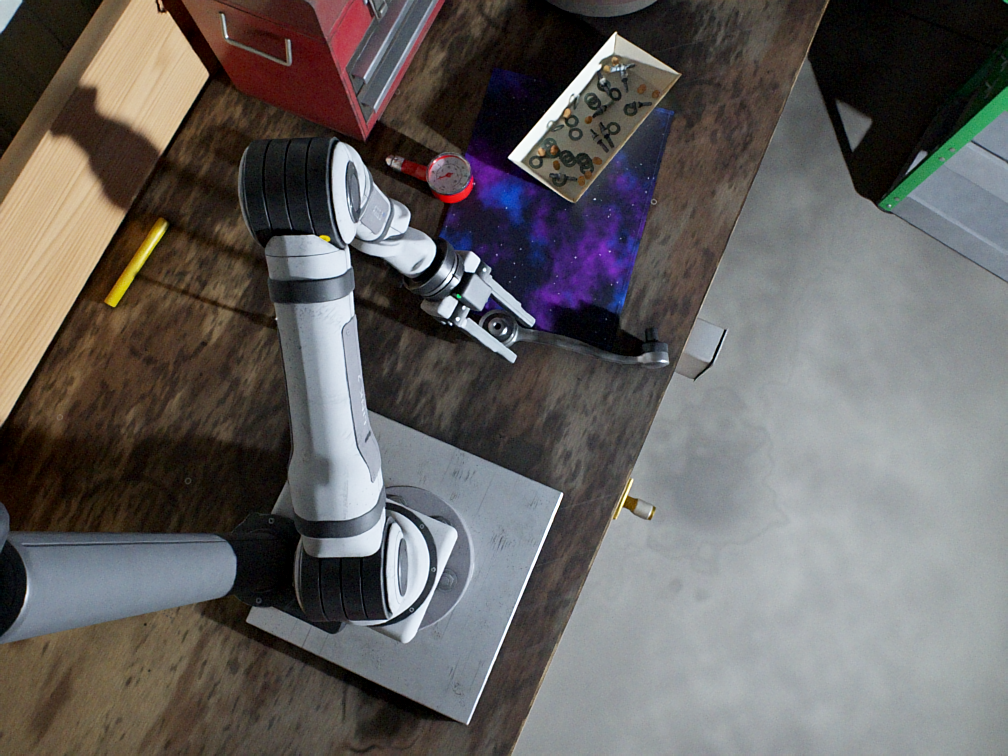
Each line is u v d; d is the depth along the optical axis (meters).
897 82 2.016
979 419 1.820
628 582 1.759
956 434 1.814
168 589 0.441
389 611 0.570
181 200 0.984
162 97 0.943
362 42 0.863
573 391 0.920
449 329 0.939
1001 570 1.745
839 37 2.048
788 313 1.887
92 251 0.942
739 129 0.989
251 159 0.437
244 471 0.908
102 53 0.820
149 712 0.852
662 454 1.820
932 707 1.686
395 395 0.923
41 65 0.905
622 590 1.755
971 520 1.771
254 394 0.927
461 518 0.845
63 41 0.924
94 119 0.850
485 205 0.972
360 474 0.510
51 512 0.902
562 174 0.977
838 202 1.946
